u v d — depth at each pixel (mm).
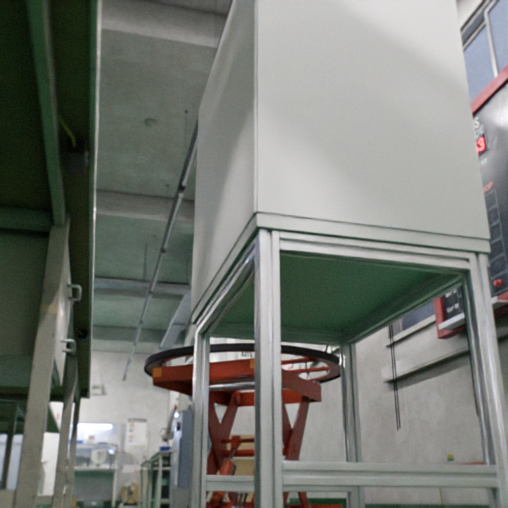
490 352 1446
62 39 890
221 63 2033
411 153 1562
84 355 2835
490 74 3033
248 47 1631
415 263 1471
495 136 2646
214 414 3468
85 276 1833
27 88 997
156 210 7116
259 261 1371
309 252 1409
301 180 1449
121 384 14455
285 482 1215
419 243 1480
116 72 5105
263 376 1277
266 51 1555
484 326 1471
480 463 2668
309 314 2039
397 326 3704
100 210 6952
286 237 1404
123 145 6155
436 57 1701
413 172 1542
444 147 1597
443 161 1580
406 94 1626
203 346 2092
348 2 1687
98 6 827
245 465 5800
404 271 1654
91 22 853
